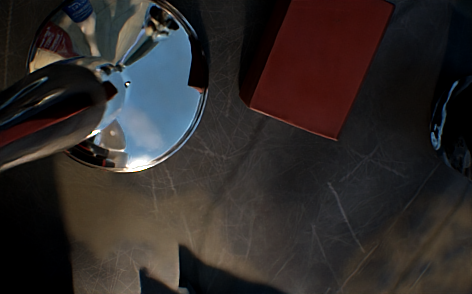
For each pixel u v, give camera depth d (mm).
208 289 264
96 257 250
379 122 241
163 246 252
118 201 240
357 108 237
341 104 181
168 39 202
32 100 97
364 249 267
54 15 196
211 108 229
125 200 240
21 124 88
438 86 237
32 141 93
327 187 250
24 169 229
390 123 241
